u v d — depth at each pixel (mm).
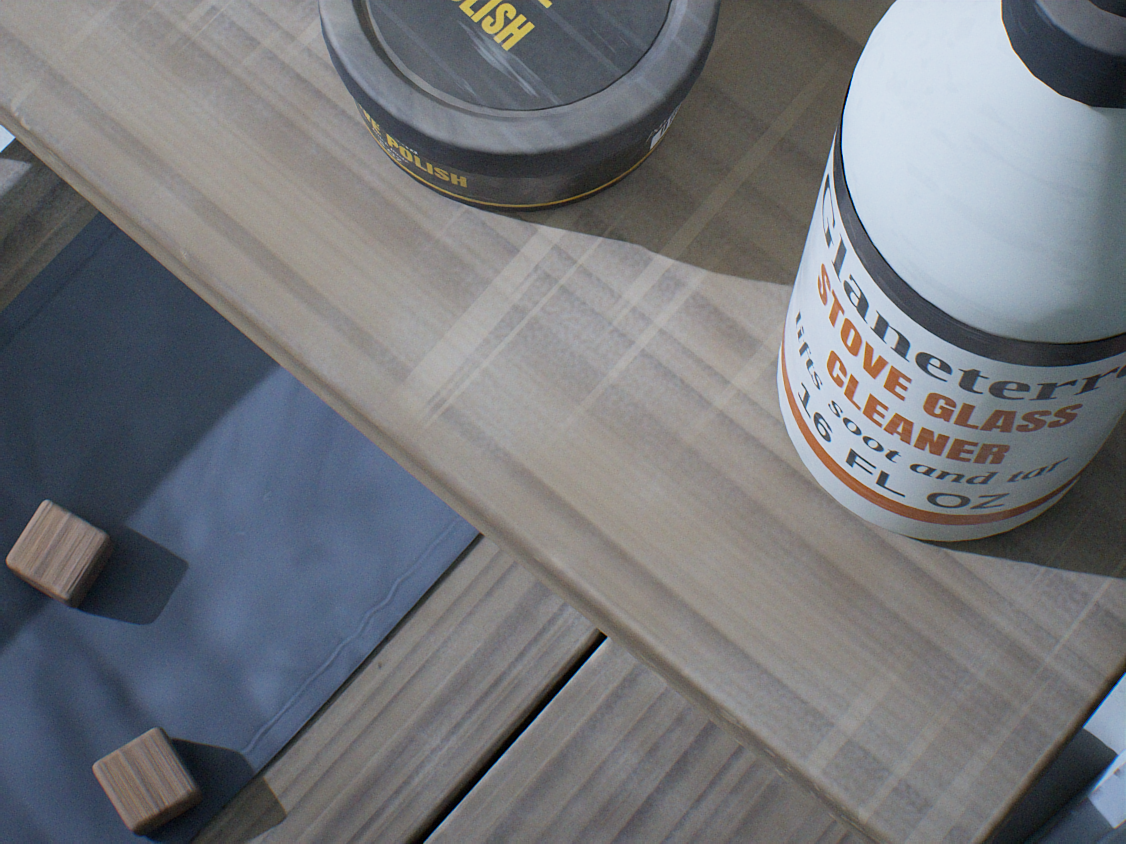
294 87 611
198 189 600
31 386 988
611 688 944
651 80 564
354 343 585
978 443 503
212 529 966
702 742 936
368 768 931
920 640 558
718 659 556
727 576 564
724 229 598
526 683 945
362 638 949
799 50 616
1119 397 498
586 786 929
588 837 921
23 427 981
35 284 1006
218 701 939
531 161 560
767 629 559
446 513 970
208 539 964
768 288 592
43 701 937
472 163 564
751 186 602
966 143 434
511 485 572
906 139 445
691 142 606
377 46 568
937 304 456
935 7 448
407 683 944
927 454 515
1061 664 556
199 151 604
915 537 564
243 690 940
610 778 930
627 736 937
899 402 500
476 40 569
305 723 936
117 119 607
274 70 613
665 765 933
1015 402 481
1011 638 559
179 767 911
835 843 921
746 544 567
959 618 560
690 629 559
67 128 606
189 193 600
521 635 952
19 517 966
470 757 933
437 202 600
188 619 951
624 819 924
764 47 617
